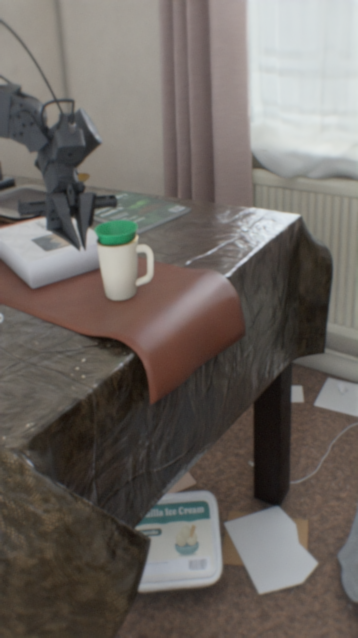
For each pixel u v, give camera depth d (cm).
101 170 294.6
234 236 154.2
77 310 123.1
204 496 157.6
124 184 288.3
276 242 152.1
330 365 248.4
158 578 150.1
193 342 116.7
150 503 118.6
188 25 219.1
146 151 274.4
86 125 104.4
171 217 168.4
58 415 92.1
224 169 231.3
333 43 212.7
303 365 256.6
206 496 157.6
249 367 149.2
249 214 167.3
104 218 169.7
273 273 153.1
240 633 152.3
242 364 145.1
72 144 97.7
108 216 171.0
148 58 258.8
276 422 178.0
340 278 229.6
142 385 108.4
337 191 219.9
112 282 124.1
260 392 158.6
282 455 183.4
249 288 141.9
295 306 171.5
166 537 153.8
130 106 272.3
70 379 101.1
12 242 142.5
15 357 108.7
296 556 170.5
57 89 287.7
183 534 154.0
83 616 90.5
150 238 156.8
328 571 166.6
